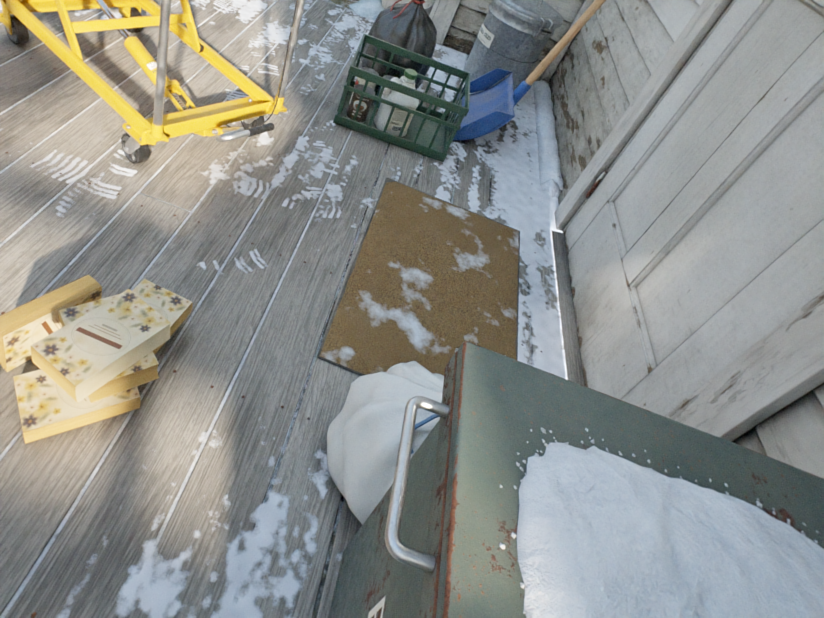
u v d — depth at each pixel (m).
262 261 1.389
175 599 0.850
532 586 0.428
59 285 1.173
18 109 1.527
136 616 0.824
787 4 1.223
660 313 1.234
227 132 1.409
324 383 1.191
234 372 1.146
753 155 1.124
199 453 1.014
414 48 2.128
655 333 1.225
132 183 1.453
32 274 1.173
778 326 0.878
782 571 0.472
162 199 1.444
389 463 0.879
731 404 0.910
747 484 0.572
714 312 1.073
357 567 0.781
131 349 0.929
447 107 1.877
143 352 0.965
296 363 1.206
